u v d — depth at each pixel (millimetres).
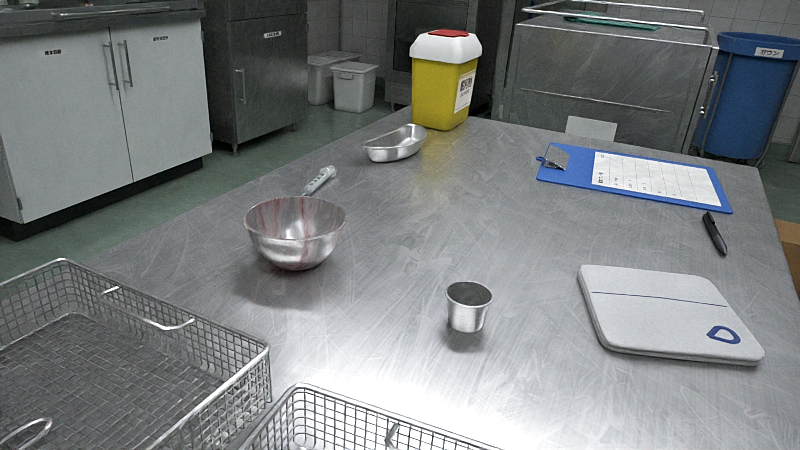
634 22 1628
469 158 1037
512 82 1837
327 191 858
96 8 2289
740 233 815
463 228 772
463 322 554
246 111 3317
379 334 549
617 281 643
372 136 1120
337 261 670
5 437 402
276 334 539
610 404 482
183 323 453
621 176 991
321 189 863
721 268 716
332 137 3865
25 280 502
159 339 522
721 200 919
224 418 436
